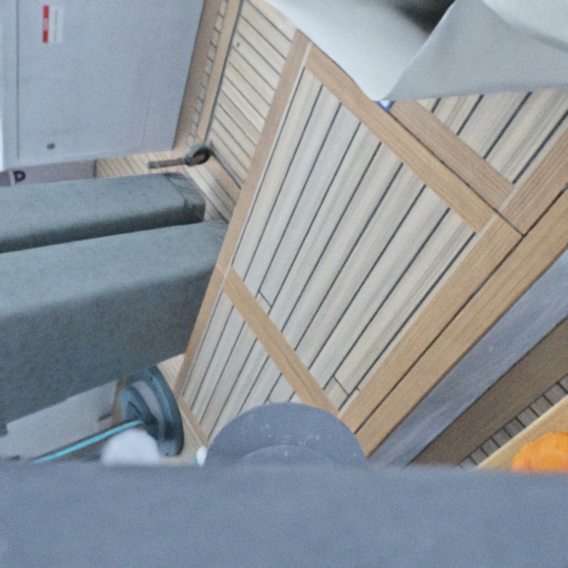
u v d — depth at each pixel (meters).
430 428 1.294
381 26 0.544
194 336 1.481
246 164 1.870
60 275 1.437
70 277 1.444
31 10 1.548
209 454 0.085
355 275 0.953
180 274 1.597
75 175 2.830
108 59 1.788
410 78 0.415
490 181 0.720
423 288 0.847
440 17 0.624
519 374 1.273
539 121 0.656
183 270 1.605
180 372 1.605
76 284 1.436
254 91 1.743
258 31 1.661
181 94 2.052
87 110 1.882
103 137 1.999
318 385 1.112
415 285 0.858
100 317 1.499
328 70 0.885
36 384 1.525
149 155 2.383
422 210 0.813
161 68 1.923
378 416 0.999
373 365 0.975
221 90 1.874
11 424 3.058
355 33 0.507
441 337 0.845
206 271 1.653
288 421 0.082
